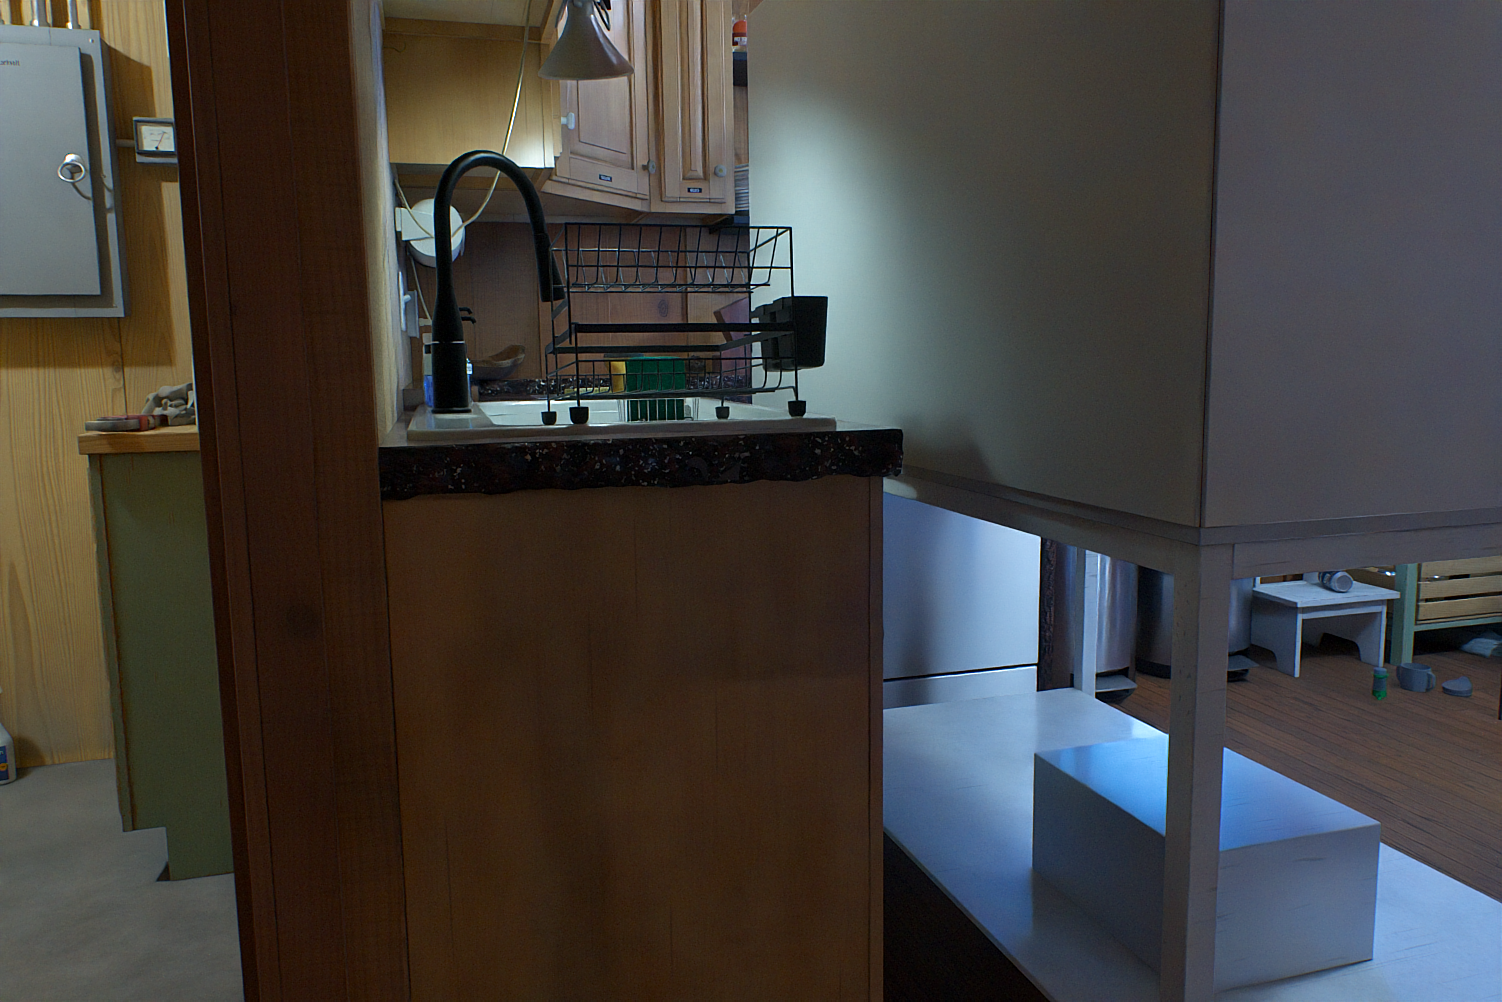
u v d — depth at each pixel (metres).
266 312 1.046
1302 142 0.956
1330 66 0.955
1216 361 0.956
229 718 1.218
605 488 1.288
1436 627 3.500
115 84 2.666
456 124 2.044
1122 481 1.075
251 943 1.254
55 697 2.788
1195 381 0.966
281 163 1.035
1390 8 0.967
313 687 1.099
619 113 2.600
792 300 1.433
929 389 1.475
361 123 1.210
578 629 1.299
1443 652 3.641
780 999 1.433
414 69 2.012
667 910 1.373
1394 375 1.016
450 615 1.255
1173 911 1.058
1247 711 3.080
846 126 1.709
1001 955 1.856
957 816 1.873
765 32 2.069
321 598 1.095
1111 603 3.134
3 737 2.667
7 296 2.573
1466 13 0.992
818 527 1.370
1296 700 3.170
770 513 1.350
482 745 1.283
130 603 2.083
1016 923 1.521
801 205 1.926
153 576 2.089
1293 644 3.387
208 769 2.158
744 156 3.124
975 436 1.358
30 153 2.531
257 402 1.053
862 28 1.630
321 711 1.104
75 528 2.755
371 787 1.146
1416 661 3.542
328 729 1.108
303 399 1.065
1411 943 1.455
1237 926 1.344
